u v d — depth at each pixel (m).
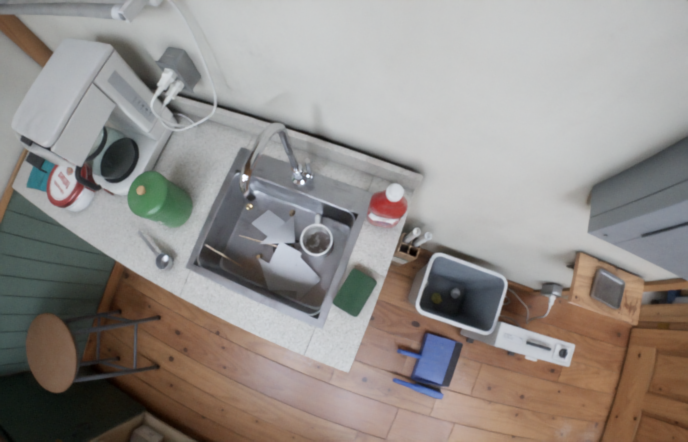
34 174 0.807
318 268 0.875
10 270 0.872
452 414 1.407
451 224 1.027
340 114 0.637
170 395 1.439
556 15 0.254
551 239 0.801
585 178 0.483
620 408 1.270
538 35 0.288
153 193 0.633
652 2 0.179
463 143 0.562
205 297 0.716
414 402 1.432
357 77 0.501
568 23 0.255
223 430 1.395
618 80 0.280
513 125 0.453
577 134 0.399
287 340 0.690
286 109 0.700
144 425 1.288
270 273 0.859
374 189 0.780
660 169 0.323
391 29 0.375
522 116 0.425
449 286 1.580
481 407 1.409
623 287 0.721
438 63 0.401
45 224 1.017
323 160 0.802
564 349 1.068
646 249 0.418
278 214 0.916
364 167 0.761
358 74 0.492
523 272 1.250
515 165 0.553
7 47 0.629
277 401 1.442
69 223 0.768
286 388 1.460
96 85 0.524
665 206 0.300
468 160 0.611
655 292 1.518
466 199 0.792
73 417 0.934
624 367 1.389
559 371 1.436
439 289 1.577
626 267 0.743
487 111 0.451
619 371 1.405
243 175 0.467
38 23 0.620
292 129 0.794
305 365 1.492
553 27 0.269
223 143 0.820
